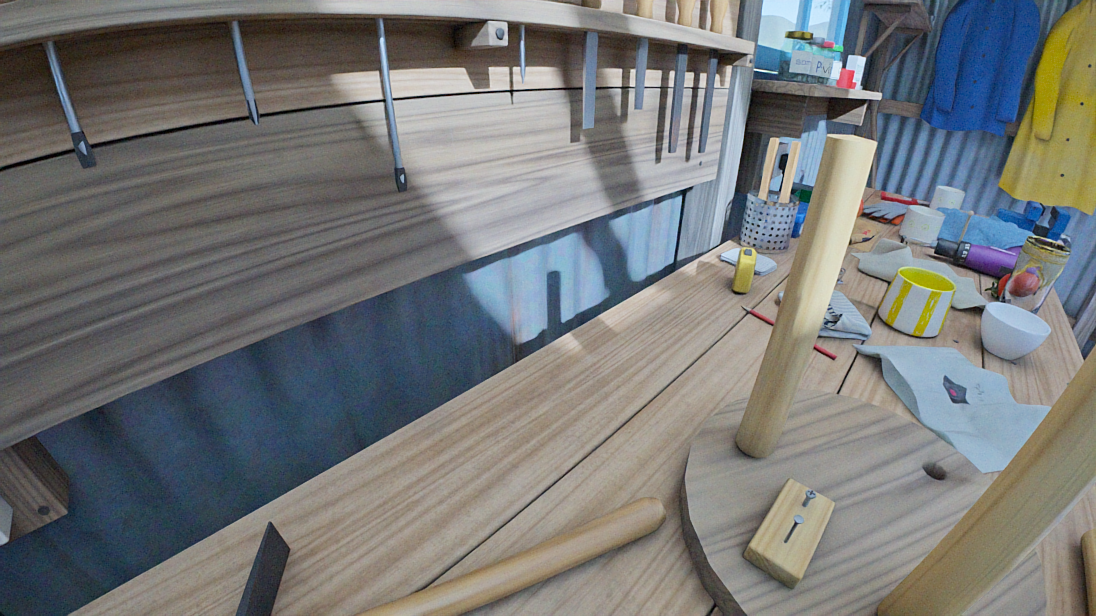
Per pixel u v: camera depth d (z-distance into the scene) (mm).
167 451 368
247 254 300
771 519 292
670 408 465
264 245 307
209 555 304
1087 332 1558
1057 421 142
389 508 355
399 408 587
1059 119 1369
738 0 655
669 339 583
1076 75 1263
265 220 301
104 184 219
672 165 689
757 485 339
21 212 190
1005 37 1399
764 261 782
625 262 836
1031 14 1289
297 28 265
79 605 328
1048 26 1339
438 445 420
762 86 795
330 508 352
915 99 1832
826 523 287
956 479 329
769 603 256
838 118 1329
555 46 433
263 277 314
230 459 421
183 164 248
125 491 355
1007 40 1394
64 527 317
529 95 434
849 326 560
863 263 773
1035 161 1503
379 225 371
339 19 264
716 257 833
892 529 295
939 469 345
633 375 516
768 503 324
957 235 949
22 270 199
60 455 296
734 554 288
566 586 299
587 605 287
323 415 492
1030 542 155
